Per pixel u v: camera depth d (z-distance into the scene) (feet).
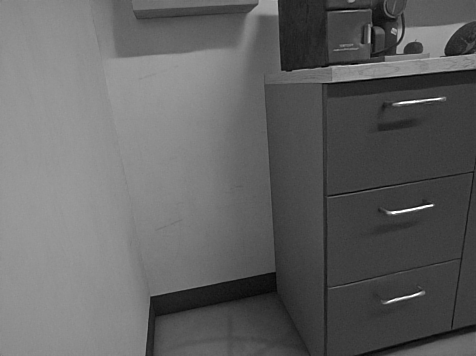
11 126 1.277
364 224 2.622
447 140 2.560
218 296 4.349
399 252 2.787
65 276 1.581
